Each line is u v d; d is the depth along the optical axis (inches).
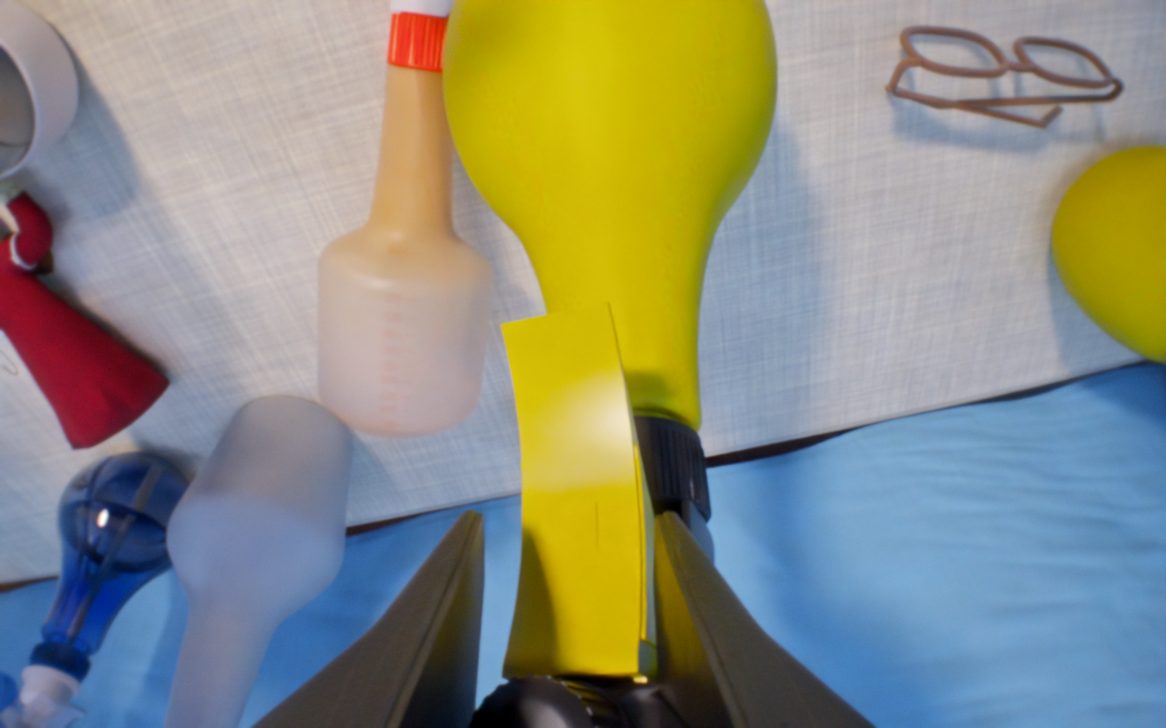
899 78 11.62
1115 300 12.59
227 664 12.11
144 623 19.33
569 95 6.49
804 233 15.01
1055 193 14.72
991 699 12.97
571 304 6.10
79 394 13.87
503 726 2.76
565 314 4.25
